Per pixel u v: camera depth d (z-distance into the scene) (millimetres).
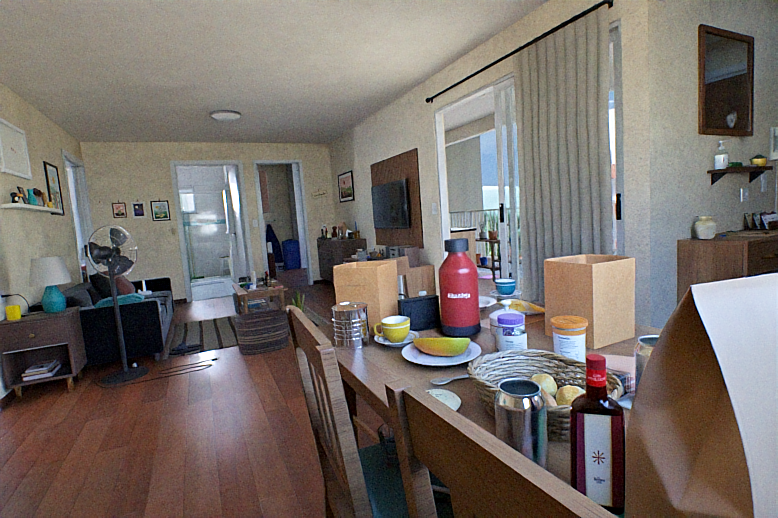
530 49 2781
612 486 439
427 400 459
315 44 3071
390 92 4415
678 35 2239
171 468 1902
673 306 2373
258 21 2657
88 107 4137
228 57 3186
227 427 2258
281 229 10091
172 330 4560
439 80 3882
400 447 516
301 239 9720
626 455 407
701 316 317
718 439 335
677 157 2301
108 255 3043
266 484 1736
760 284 338
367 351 1067
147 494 1723
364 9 2605
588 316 962
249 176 6563
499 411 526
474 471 384
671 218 2311
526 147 2907
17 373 2912
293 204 9817
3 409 2713
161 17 2511
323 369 668
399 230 4941
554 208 2741
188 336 4242
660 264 2293
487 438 374
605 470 440
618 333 992
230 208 7509
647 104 2171
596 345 960
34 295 3472
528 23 2836
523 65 2856
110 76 3378
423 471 519
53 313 2951
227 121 5114
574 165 2572
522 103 2939
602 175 2395
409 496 528
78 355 3042
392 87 4247
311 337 776
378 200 5217
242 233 6691
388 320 1139
